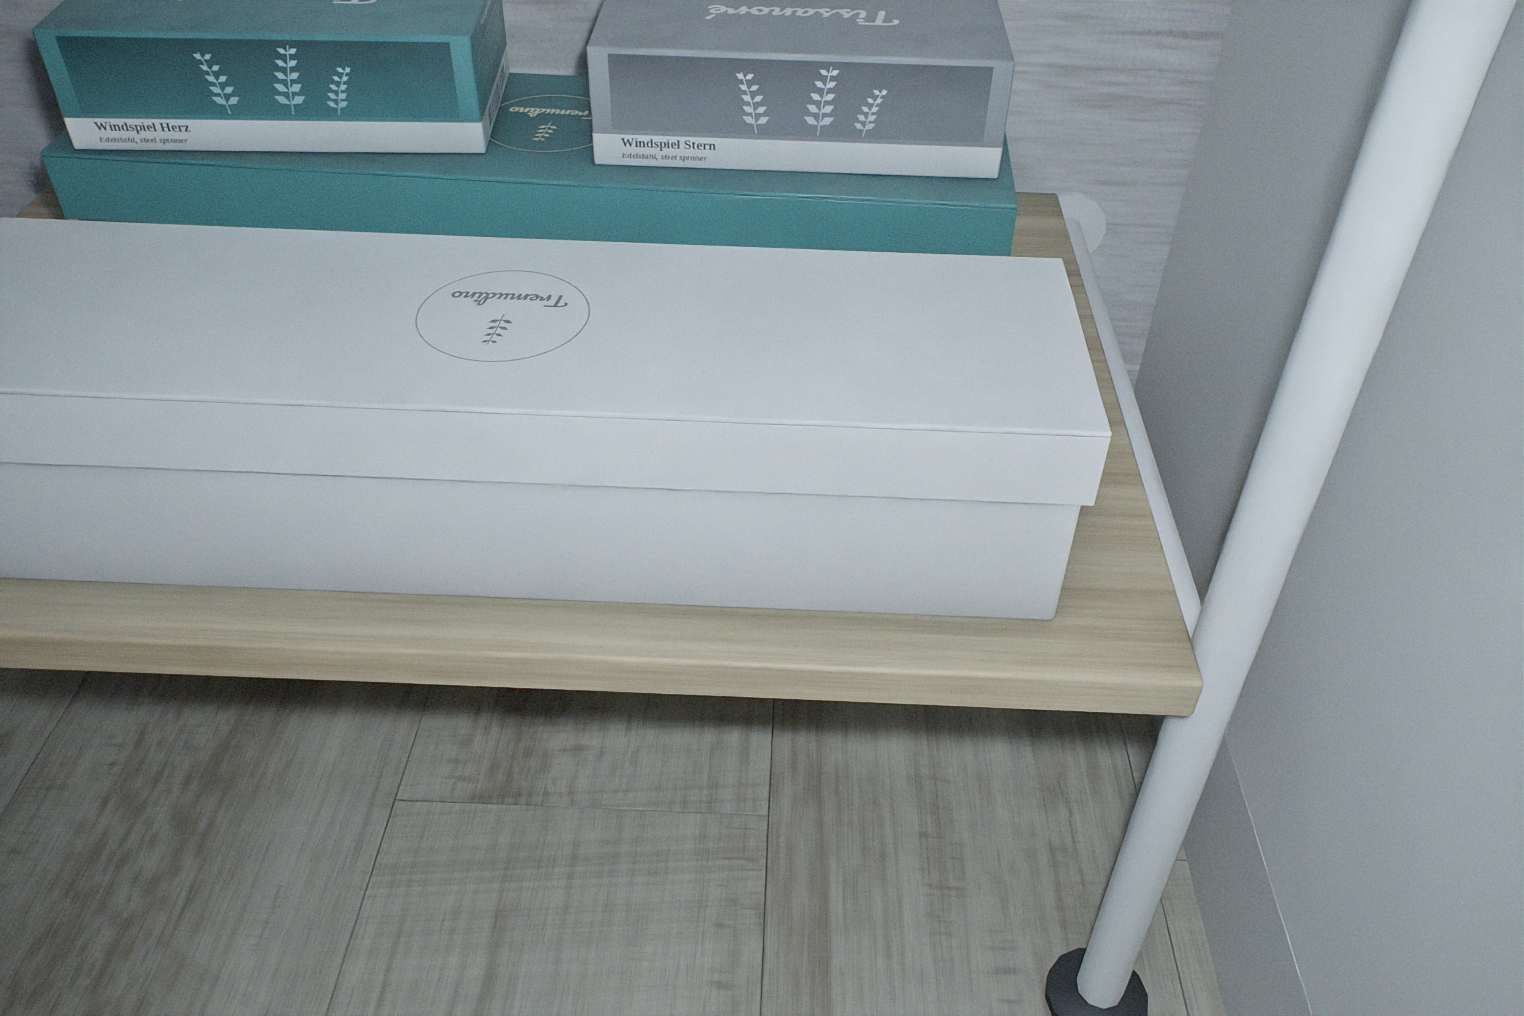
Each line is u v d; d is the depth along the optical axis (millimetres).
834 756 721
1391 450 464
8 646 448
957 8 547
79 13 517
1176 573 508
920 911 647
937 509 428
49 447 421
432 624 452
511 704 745
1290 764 543
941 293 464
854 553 442
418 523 440
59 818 679
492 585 459
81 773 702
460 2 539
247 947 624
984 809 695
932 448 408
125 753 712
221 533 447
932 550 440
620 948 628
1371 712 472
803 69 508
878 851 673
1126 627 458
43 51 509
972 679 441
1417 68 313
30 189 754
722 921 640
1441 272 434
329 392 408
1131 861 530
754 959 625
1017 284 470
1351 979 480
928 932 638
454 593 462
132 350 424
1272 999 554
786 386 417
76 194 546
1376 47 491
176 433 415
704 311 451
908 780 709
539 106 582
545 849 670
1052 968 618
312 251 477
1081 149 714
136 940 626
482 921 637
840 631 454
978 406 410
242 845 668
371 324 439
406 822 681
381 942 628
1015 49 679
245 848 667
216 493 435
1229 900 609
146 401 407
